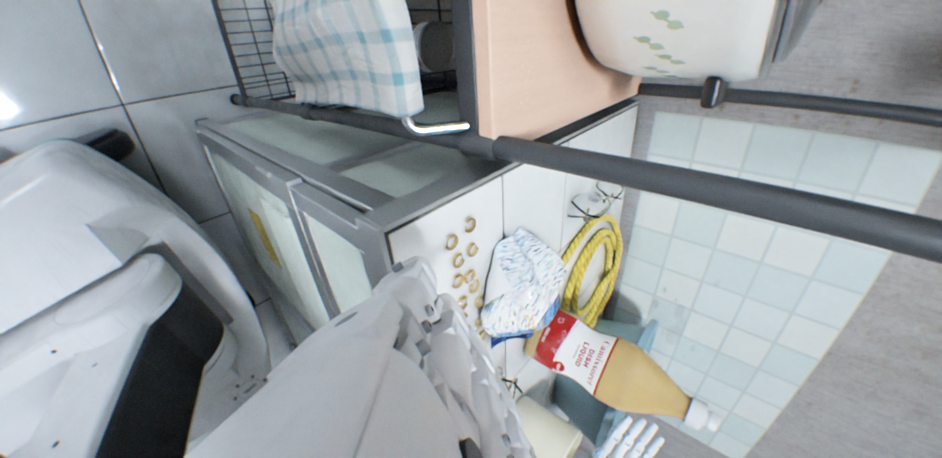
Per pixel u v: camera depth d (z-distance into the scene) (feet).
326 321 1.524
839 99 1.145
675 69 0.908
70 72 1.770
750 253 1.670
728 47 0.738
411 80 0.806
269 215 1.450
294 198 1.037
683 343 2.147
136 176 1.618
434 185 0.834
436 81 2.595
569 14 0.966
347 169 1.165
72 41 1.738
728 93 1.389
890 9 1.006
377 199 0.858
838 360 1.534
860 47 1.109
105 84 1.913
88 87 1.854
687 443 2.439
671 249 1.967
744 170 1.554
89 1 1.743
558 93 1.040
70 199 1.177
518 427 0.320
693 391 2.229
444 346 0.260
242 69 2.488
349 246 0.870
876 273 1.312
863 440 1.548
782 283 1.611
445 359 0.240
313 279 1.400
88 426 0.877
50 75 1.703
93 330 1.131
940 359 1.210
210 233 2.621
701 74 0.894
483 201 0.891
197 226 1.854
